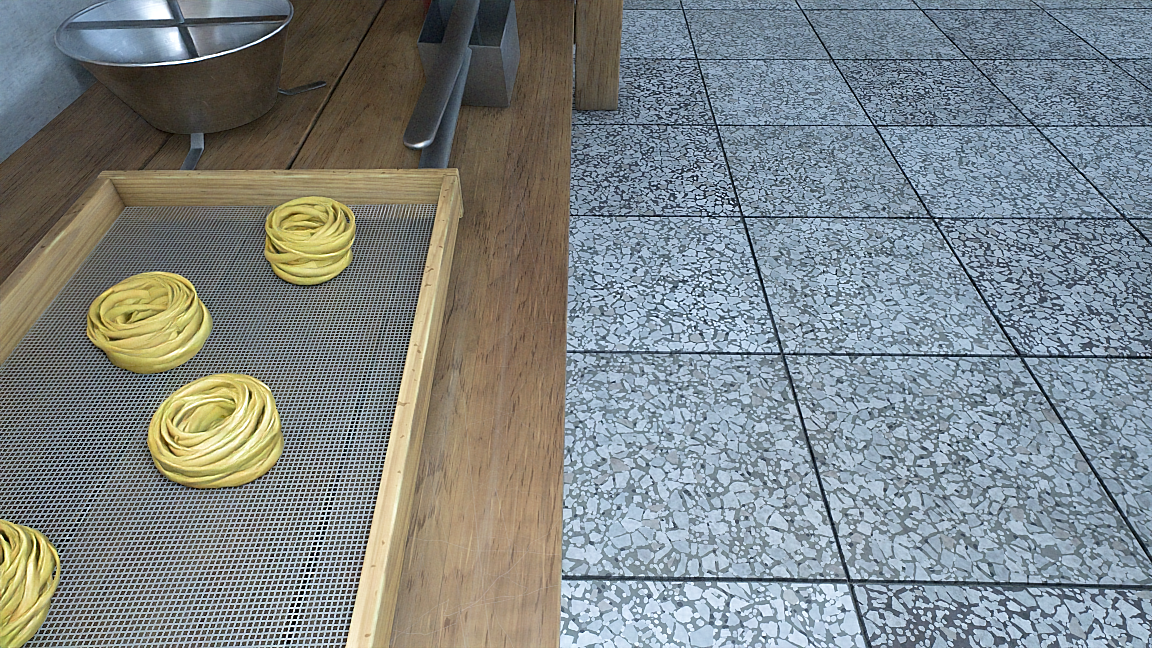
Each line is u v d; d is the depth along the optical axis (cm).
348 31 91.6
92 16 70.0
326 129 72.6
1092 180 97.0
